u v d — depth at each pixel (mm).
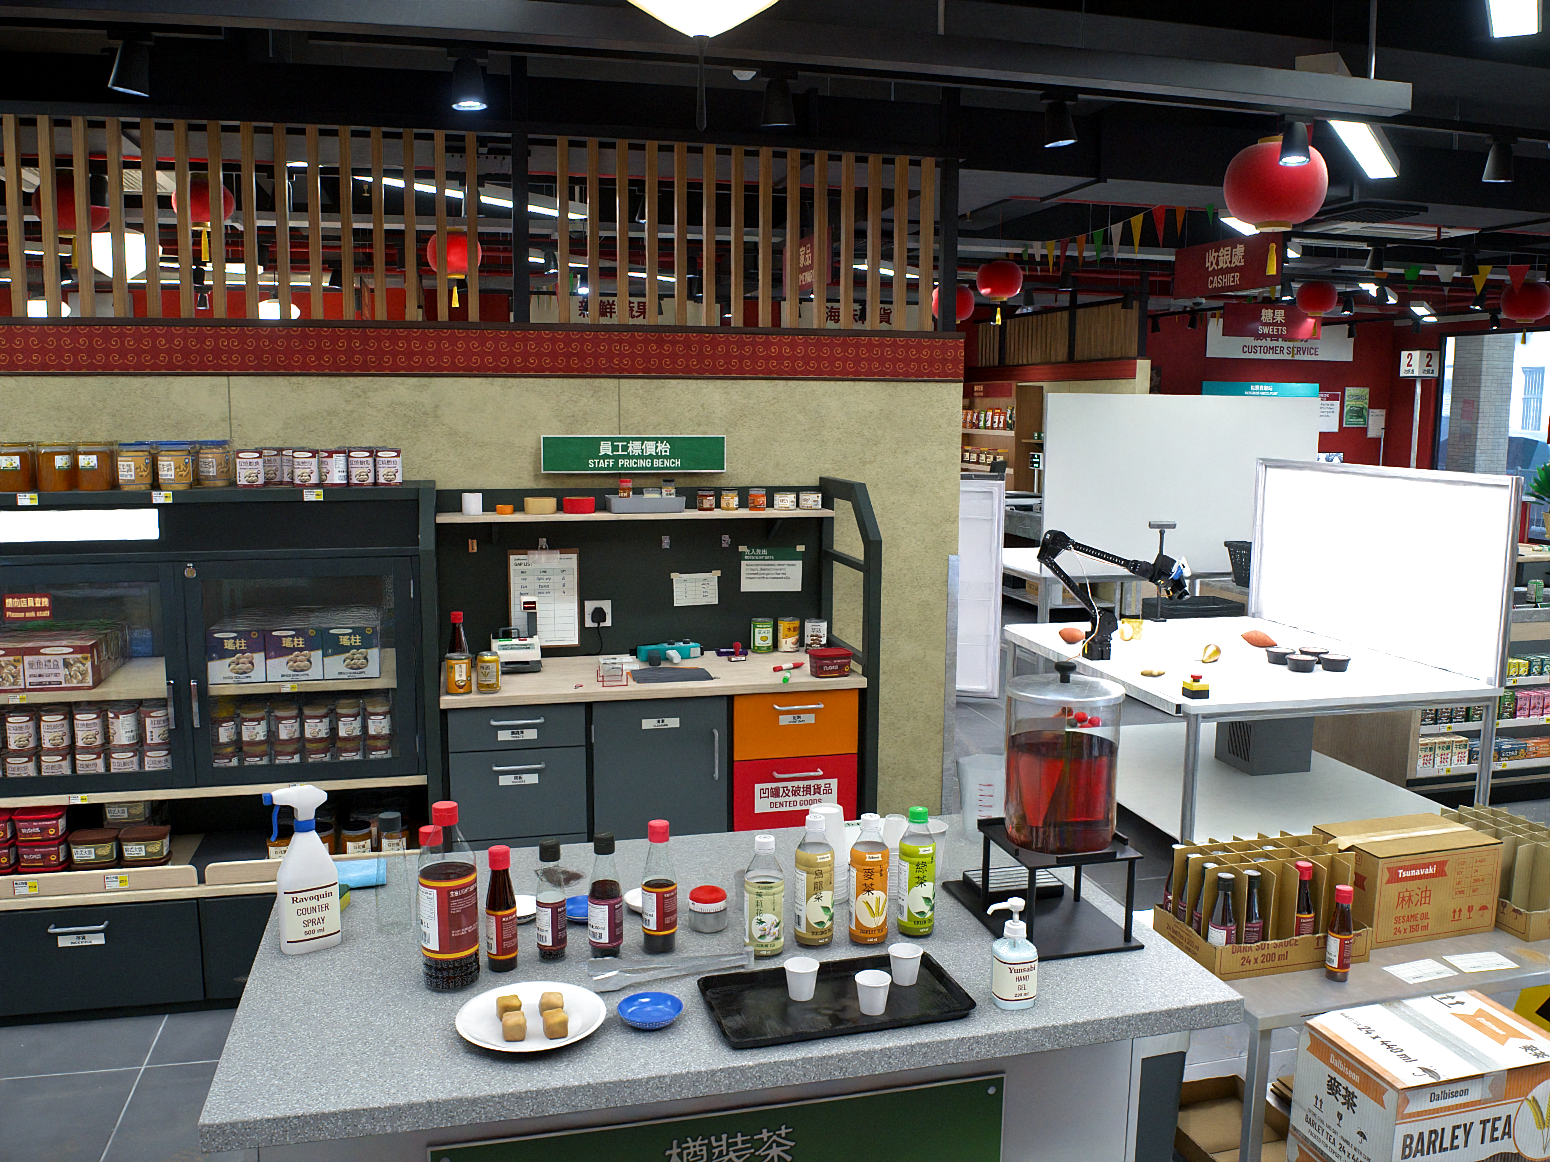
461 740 3555
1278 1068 3253
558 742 3625
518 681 3729
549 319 11707
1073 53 2935
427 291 11415
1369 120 3743
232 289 9666
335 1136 1480
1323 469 5478
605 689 3634
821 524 4249
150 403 3722
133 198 7382
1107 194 5323
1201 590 7677
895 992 1794
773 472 4230
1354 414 14019
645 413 4097
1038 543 11296
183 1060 3244
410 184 3835
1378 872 2515
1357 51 3994
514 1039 1631
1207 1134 2653
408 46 3063
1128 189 5192
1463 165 5368
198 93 4117
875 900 1938
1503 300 8775
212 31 2939
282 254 3772
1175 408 7535
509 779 3603
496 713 3569
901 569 4391
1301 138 3671
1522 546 8079
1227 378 13567
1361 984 2384
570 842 3674
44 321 3615
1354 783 5008
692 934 1997
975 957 1918
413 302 3885
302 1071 1562
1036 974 1754
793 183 4130
